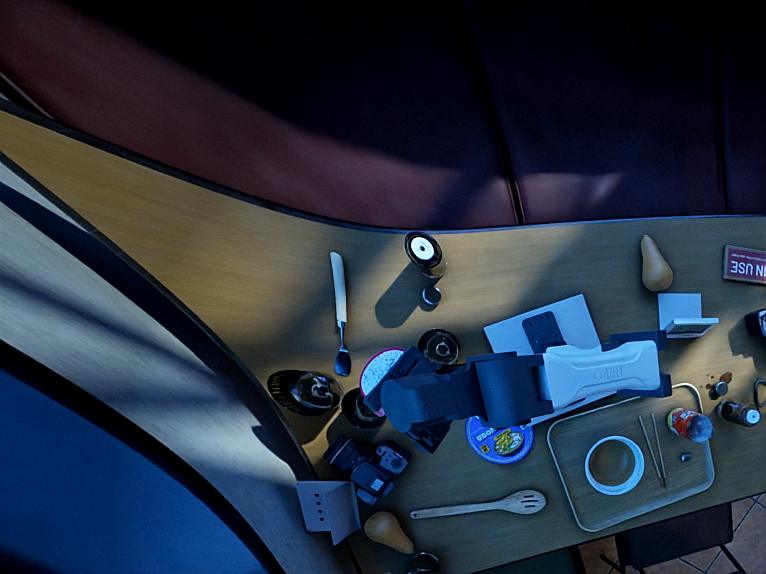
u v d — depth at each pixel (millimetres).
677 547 1609
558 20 1049
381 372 633
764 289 1146
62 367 690
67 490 650
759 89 1236
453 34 1006
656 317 1064
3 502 647
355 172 991
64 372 688
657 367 627
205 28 936
